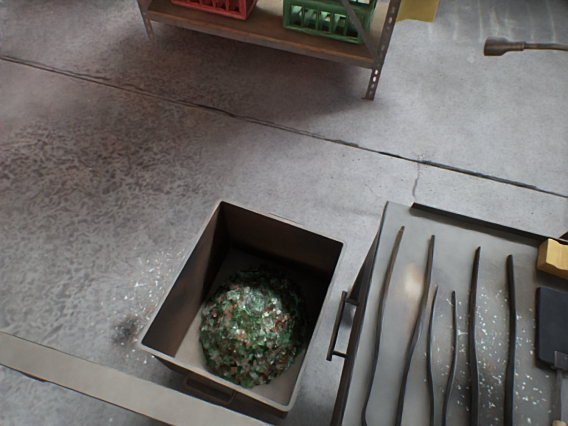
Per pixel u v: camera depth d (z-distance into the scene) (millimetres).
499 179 1605
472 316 777
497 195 1566
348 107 1795
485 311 801
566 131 1733
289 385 1183
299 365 1210
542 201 1555
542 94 1843
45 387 1209
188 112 1769
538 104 1812
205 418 503
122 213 1509
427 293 798
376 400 718
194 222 1492
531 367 750
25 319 1309
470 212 1527
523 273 842
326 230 1481
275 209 1524
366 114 1775
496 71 1917
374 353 758
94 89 1830
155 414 505
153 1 1829
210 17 1779
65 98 1800
